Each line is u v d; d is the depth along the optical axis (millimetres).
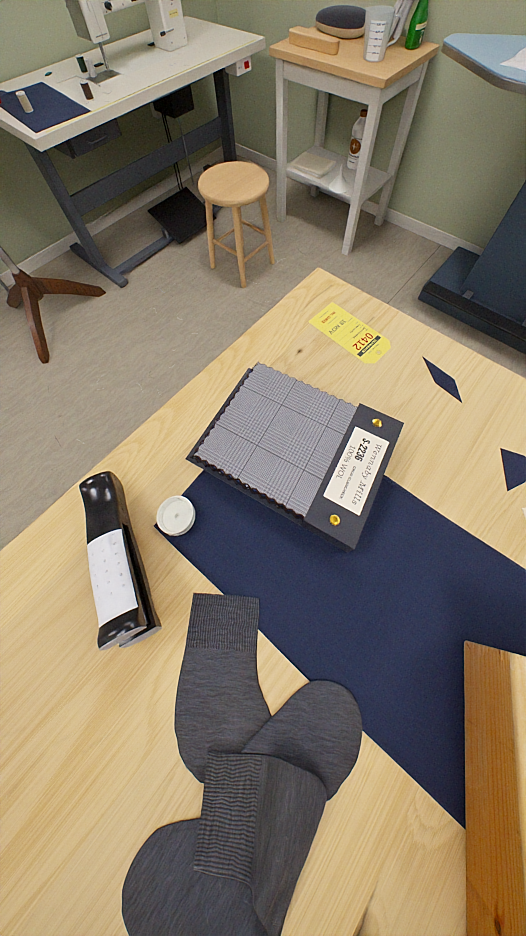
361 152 1526
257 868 269
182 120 2167
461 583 374
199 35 1675
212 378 515
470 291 1617
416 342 539
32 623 366
